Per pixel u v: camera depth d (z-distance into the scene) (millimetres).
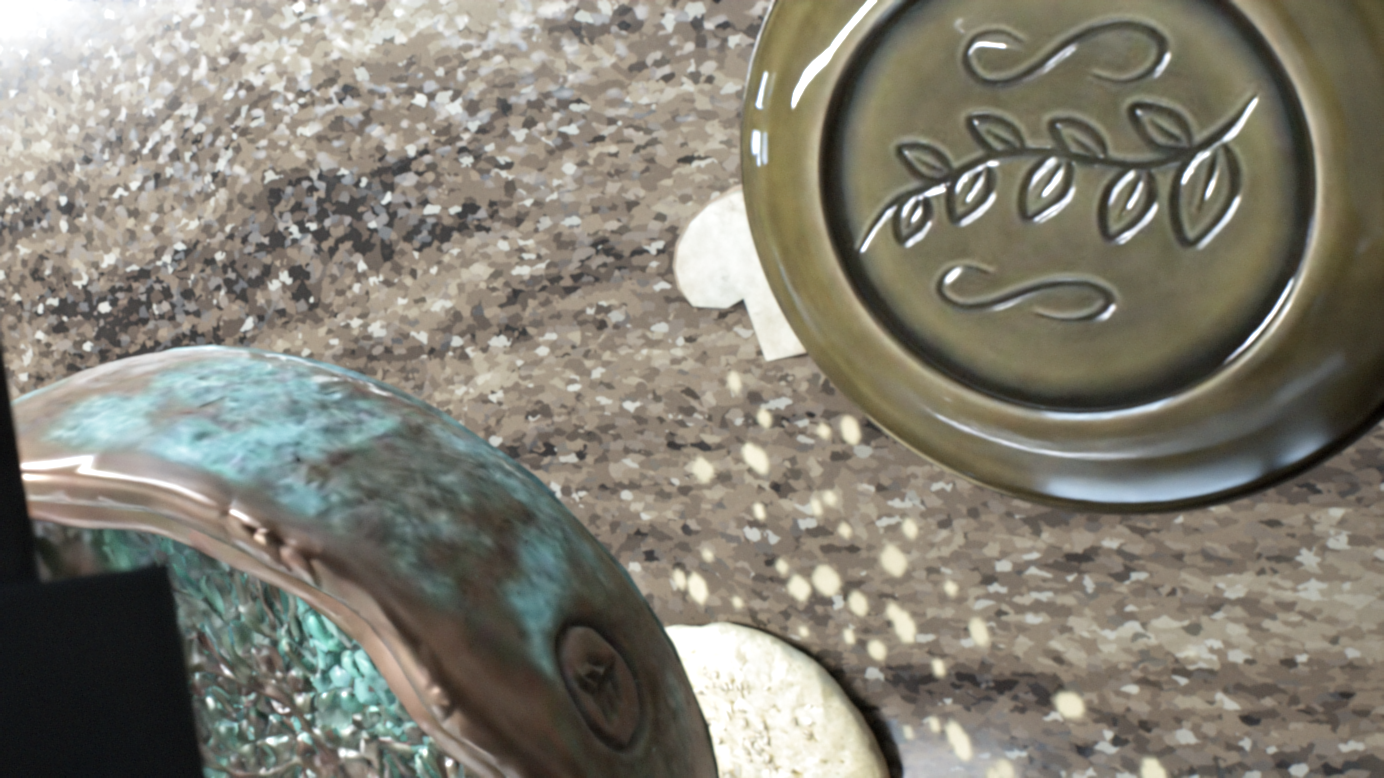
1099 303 315
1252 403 304
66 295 608
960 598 440
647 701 226
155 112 560
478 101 486
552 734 208
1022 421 328
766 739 472
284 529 209
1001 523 428
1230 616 402
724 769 483
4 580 61
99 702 59
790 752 469
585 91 465
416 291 516
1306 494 385
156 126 561
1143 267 309
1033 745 438
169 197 566
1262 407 304
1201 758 414
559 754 207
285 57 523
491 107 484
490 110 485
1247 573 397
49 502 219
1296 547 389
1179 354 309
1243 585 398
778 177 346
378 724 266
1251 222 297
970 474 343
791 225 346
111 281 592
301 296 544
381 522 215
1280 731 402
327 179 525
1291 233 294
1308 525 386
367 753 269
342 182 522
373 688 263
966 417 335
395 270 519
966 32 317
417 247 512
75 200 592
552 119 474
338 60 511
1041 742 437
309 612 262
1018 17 311
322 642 262
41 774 57
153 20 550
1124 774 426
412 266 515
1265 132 292
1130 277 311
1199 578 403
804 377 449
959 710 448
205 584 268
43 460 220
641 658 229
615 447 489
